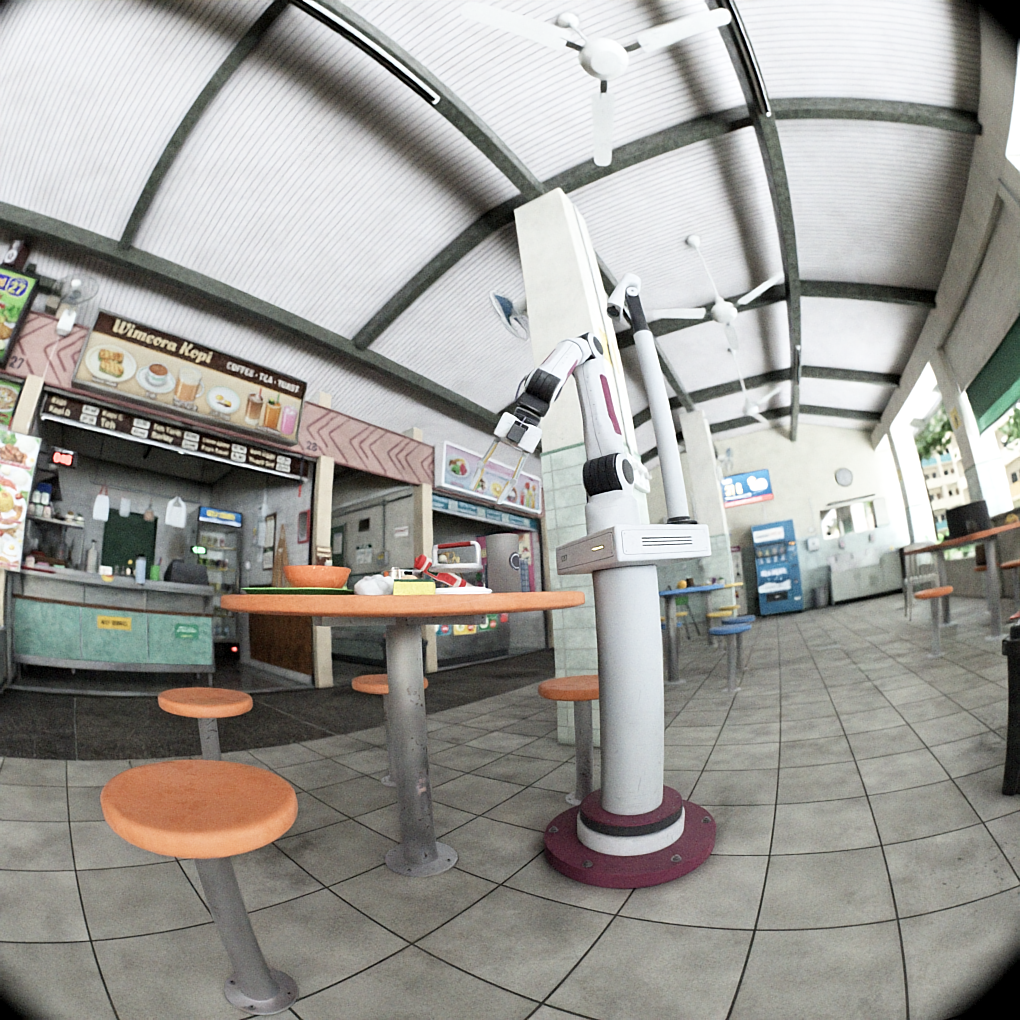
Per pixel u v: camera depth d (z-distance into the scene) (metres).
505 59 1.754
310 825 1.012
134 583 2.642
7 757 0.690
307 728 2.143
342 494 6.097
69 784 0.762
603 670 1.004
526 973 0.434
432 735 2.144
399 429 5.658
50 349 1.935
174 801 0.365
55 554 2.916
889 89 0.994
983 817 0.317
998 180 0.778
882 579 5.777
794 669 2.546
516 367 5.253
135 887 0.455
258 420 3.388
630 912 0.585
